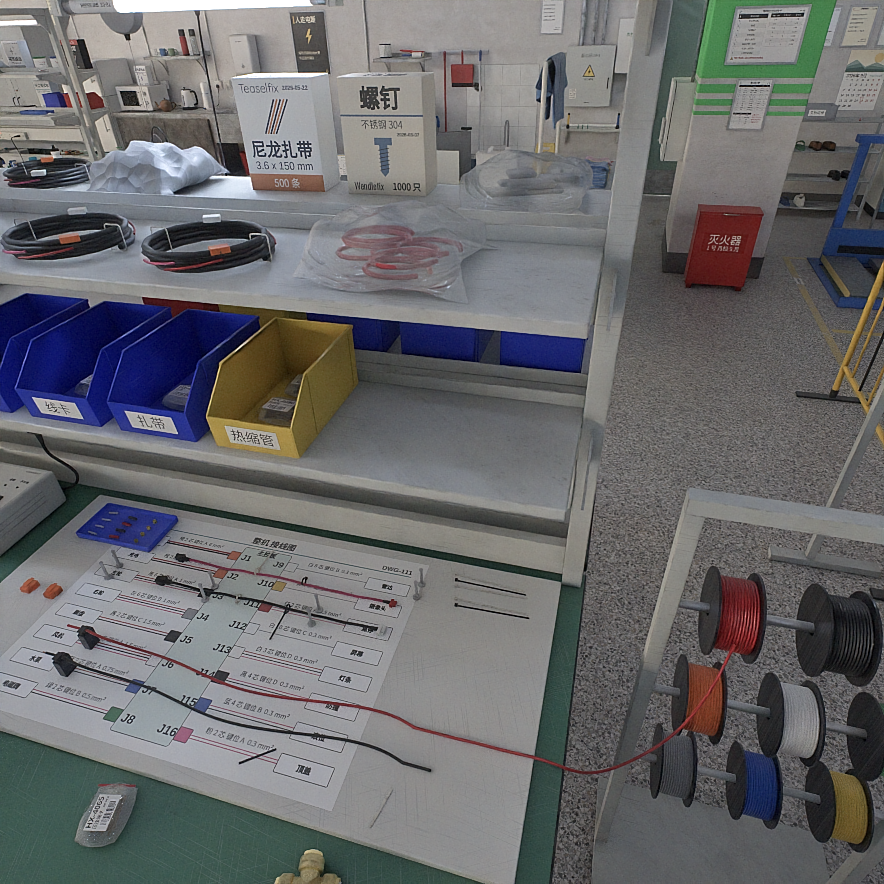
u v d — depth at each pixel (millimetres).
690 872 1499
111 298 1531
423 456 949
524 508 855
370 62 6889
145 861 870
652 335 4033
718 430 3111
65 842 893
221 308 1252
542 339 1096
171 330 1114
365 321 1177
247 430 942
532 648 1128
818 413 3216
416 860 856
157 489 1481
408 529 1318
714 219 4376
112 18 1375
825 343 3875
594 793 1685
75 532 1417
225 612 1214
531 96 6638
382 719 1021
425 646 1137
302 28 6878
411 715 1026
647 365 3696
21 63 5000
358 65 6940
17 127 5057
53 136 4983
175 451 990
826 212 6296
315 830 898
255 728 1010
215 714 1036
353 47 6849
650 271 5015
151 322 1123
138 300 1515
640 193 810
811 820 1260
